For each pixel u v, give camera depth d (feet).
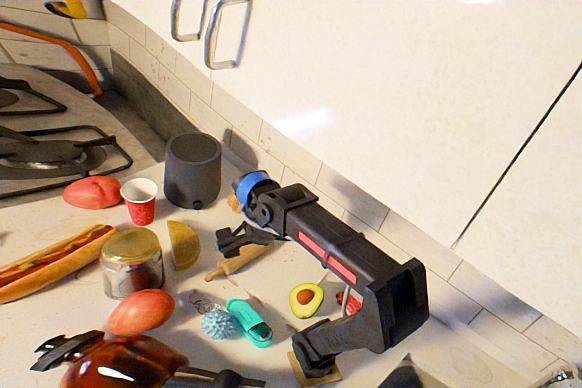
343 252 1.780
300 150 3.231
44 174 2.956
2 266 2.288
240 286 2.801
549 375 2.669
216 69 1.523
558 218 1.217
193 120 3.805
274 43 1.458
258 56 1.521
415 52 1.218
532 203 1.237
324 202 3.342
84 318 2.258
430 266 3.078
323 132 1.516
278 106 1.572
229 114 3.482
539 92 1.098
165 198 3.082
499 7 1.059
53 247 2.371
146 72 3.990
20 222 2.579
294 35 1.402
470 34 1.121
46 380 2.097
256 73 1.560
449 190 1.359
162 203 3.031
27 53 3.845
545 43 1.043
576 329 1.346
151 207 2.723
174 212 3.025
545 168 1.174
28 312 2.259
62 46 3.819
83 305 2.298
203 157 2.978
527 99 1.120
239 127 3.482
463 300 3.061
